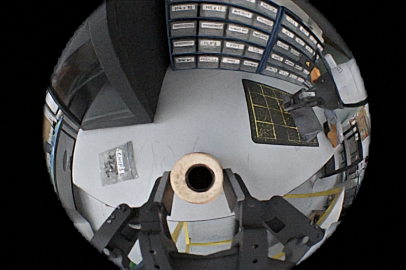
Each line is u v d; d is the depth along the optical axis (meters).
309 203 0.683
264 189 0.153
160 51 0.195
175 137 0.192
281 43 0.192
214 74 0.295
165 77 0.278
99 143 0.164
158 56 0.188
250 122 0.216
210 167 0.058
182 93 0.246
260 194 0.149
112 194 0.119
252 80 0.296
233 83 0.280
